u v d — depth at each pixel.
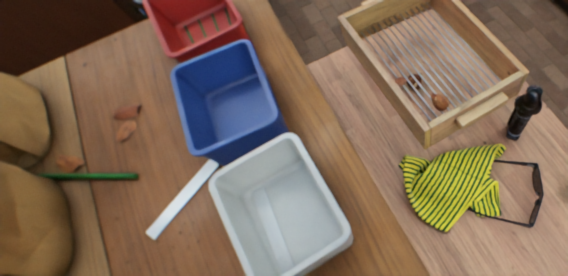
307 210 0.375
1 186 0.305
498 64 0.647
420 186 0.633
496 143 0.696
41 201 0.337
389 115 0.716
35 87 0.420
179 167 0.395
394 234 0.371
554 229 0.632
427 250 0.613
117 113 0.416
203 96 0.423
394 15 0.707
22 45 1.366
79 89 0.436
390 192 0.652
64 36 1.419
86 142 0.406
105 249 0.359
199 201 0.380
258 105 0.425
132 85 0.439
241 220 0.337
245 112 0.421
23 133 0.368
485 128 0.709
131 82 0.441
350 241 0.347
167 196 0.381
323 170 0.397
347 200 0.384
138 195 0.381
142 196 0.381
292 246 0.360
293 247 0.359
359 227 0.373
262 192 0.380
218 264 0.354
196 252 0.358
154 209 0.375
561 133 0.709
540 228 0.632
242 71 0.428
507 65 0.622
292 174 0.390
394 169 0.670
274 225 0.366
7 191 0.308
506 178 0.668
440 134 0.594
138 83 0.441
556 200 0.653
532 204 0.649
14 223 0.302
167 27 0.436
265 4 0.498
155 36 0.472
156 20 0.409
